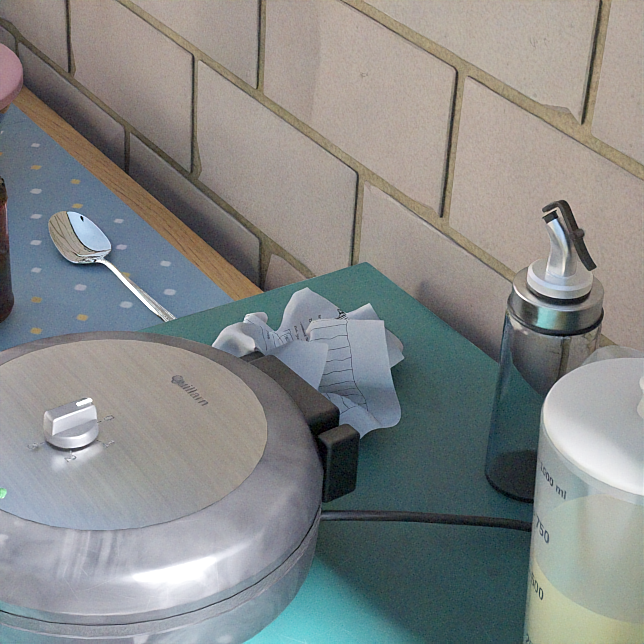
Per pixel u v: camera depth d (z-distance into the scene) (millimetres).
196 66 1391
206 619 780
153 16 1427
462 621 862
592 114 983
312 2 1205
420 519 893
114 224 1404
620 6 933
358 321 998
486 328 1130
